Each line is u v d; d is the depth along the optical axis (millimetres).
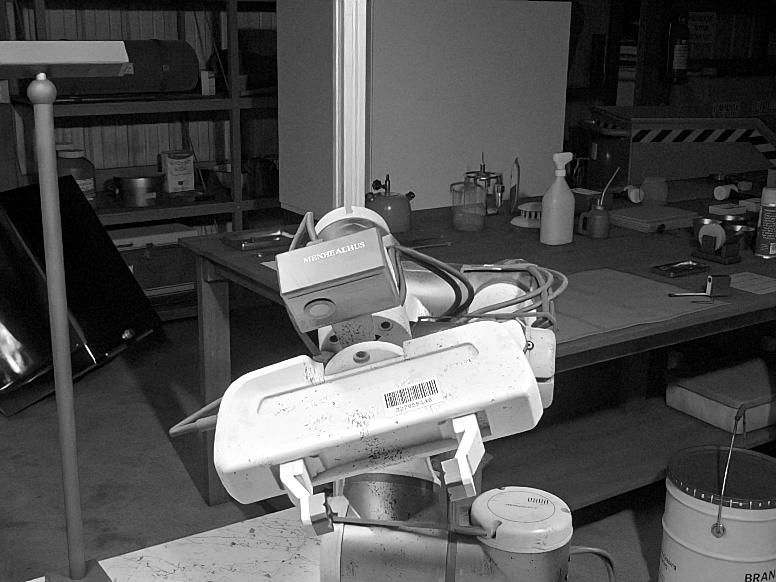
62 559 2935
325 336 674
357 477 923
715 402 3235
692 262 2836
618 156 5164
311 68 3870
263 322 5187
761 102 7398
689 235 3238
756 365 3478
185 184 5292
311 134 3938
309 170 3990
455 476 572
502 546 866
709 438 3169
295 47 3951
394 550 887
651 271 2775
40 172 1029
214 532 1284
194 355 4678
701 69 7366
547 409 3382
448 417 603
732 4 7673
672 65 7070
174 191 5258
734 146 5082
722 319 2599
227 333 3147
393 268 712
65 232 3955
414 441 622
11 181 4851
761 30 7919
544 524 870
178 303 5069
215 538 1270
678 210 3461
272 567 1206
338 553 892
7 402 3907
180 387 4281
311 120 3924
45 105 1011
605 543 3067
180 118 5446
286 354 4415
